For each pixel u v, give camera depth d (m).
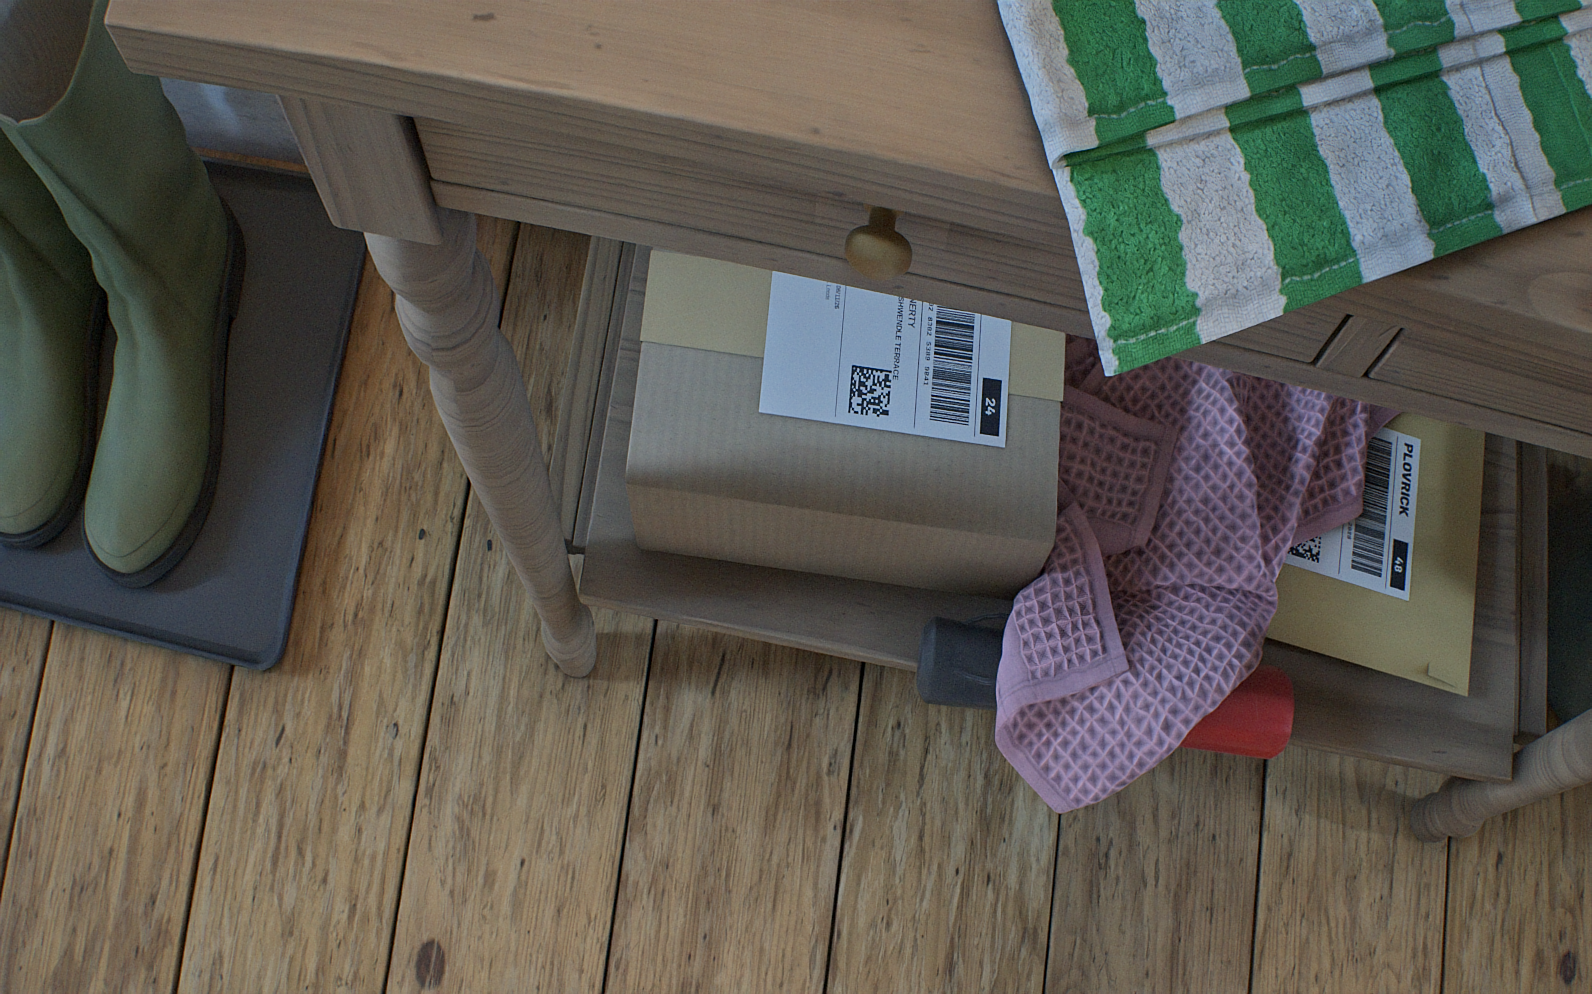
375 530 1.179
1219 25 0.404
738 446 0.891
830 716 1.172
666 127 0.399
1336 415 0.999
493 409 0.700
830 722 1.171
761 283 0.915
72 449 1.138
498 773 1.142
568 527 1.001
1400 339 0.492
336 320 1.212
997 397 0.909
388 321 1.221
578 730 1.155
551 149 0.481
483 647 1.164
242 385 1.193
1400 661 0.989
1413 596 0.986
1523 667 1.030
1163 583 0.958
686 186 0.489
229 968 1.090
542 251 1.244
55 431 1.125
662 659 1.173
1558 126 0.411
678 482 0.883
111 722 1.125
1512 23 0.414
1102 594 0.941
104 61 0.906
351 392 1.204
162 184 1.027
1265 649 1.001
